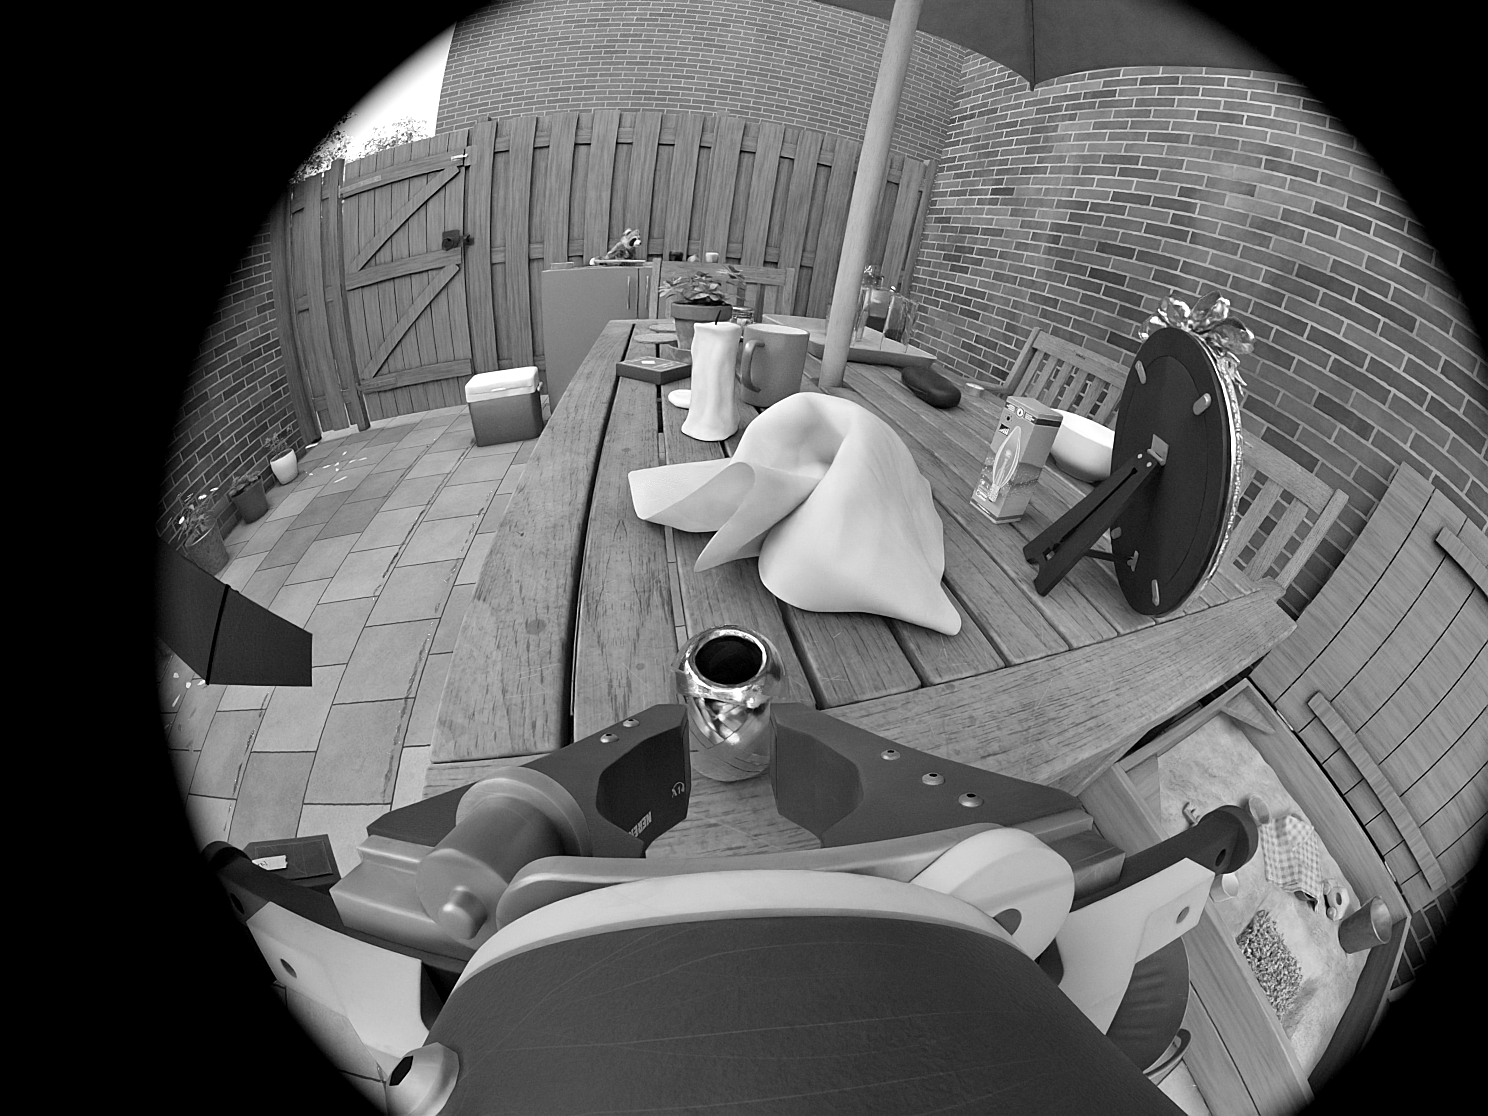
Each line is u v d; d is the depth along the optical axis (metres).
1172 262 1.135
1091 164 1.259
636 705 0.191
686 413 0.475
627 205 1.804
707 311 0.604
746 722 0.139
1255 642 0.335
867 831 0.057
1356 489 0.763
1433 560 0.530
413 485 1.499
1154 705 0.248
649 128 1.531
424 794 0.130
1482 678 0.374
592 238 1.856
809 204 2.141
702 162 1.795
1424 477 0.548
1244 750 0.994
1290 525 0.703
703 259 2.184
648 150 1.622
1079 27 0.527
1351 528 0.796
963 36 0.718
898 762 0.083
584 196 1.689
